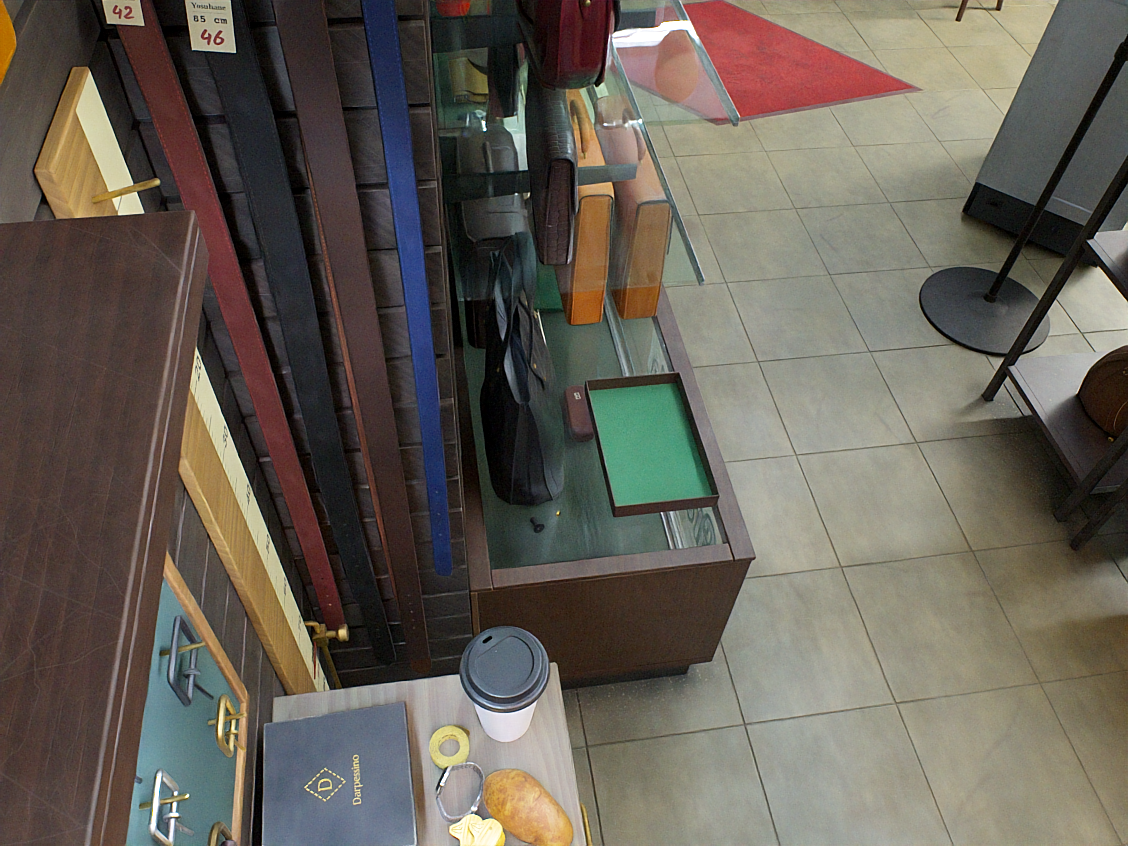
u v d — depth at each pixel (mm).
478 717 1023
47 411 381
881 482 2252
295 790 903
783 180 3066
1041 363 2342
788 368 2496
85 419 379
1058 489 2254
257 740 944
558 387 2285
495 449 1515
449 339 1024
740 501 2201
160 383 393
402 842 875
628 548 1985
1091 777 1791
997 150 2729
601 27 814
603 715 1846
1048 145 2630
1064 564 2112
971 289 2690
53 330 412
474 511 1573
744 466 2271
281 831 878
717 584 1588
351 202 765
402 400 1034
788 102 3380
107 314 419
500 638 926
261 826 924
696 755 1799
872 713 1865
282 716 1016
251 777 903
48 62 562
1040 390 2280
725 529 1565
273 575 1048
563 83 862
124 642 317
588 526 2019
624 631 1679
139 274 438
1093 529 2066
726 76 3488
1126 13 2310
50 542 340
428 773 981
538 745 1004
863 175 3100
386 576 1330
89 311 420
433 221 847
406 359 990
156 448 373
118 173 638
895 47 3693
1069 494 2245
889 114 3359
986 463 2300
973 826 1725
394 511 1119
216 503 825
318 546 1155
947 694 1896
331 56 661
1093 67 2433
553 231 997
